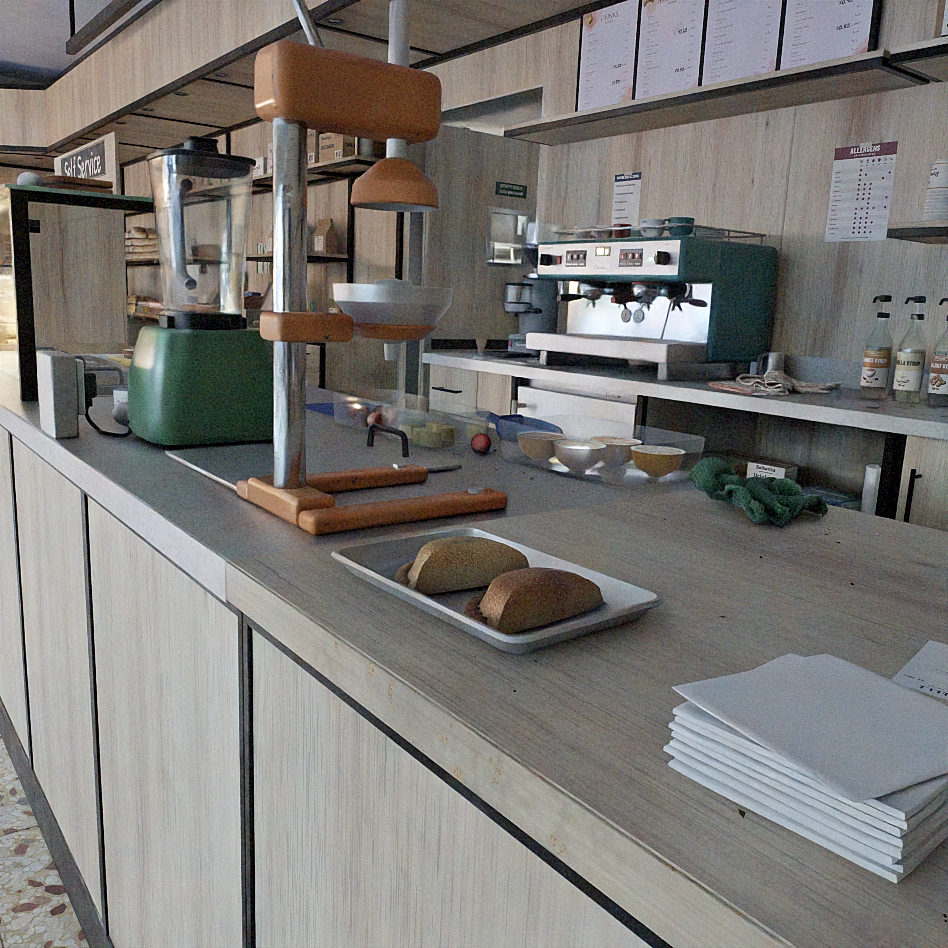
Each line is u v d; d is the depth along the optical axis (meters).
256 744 0.783
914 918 0.340
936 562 0.841
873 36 2.661
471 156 4.920
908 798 0.364
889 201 2.688
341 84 0.835
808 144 2.890
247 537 0.825
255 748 0.786
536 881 0.471
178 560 0.857
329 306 5.340
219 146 6.890
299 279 0.864
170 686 0.979
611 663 0.571
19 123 8.187
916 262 2.641
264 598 0.691
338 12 3.829
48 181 1.712
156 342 1.241
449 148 4.823
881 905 0.346
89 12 6.846
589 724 0.487
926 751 0.399
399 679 0.536
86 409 1.359
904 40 2.612
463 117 4.625
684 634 0.627
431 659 0.565
